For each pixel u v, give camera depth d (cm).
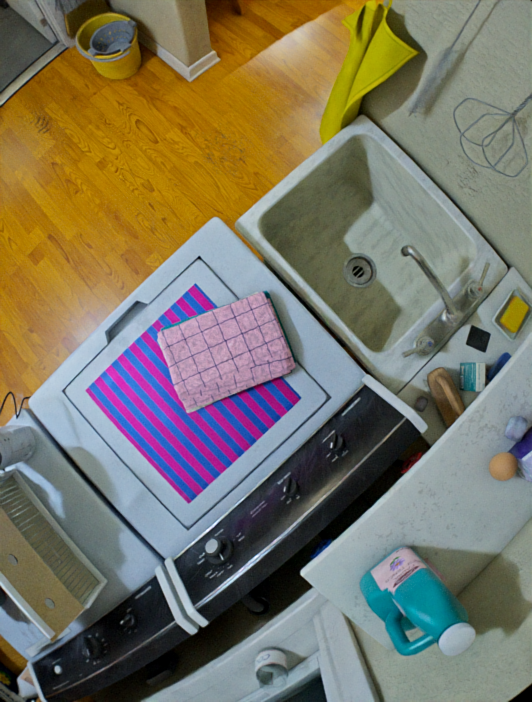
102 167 213.3
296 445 116.4
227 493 115.7
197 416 116.3
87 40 202.0
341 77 110.6
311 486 105.3
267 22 218.2
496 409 68.7
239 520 110.3
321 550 102.5
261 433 116.2
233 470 115.8
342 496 100.8
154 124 214.5
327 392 117.1
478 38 69.8
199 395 113.2
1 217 212.1
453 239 132.9
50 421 116.4
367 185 151.2
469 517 67.8
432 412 122.4
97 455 116.1
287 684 90.1
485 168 104.1
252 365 112.8
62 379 117.0
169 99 215.3
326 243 156.3
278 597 122.1
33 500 114.0
